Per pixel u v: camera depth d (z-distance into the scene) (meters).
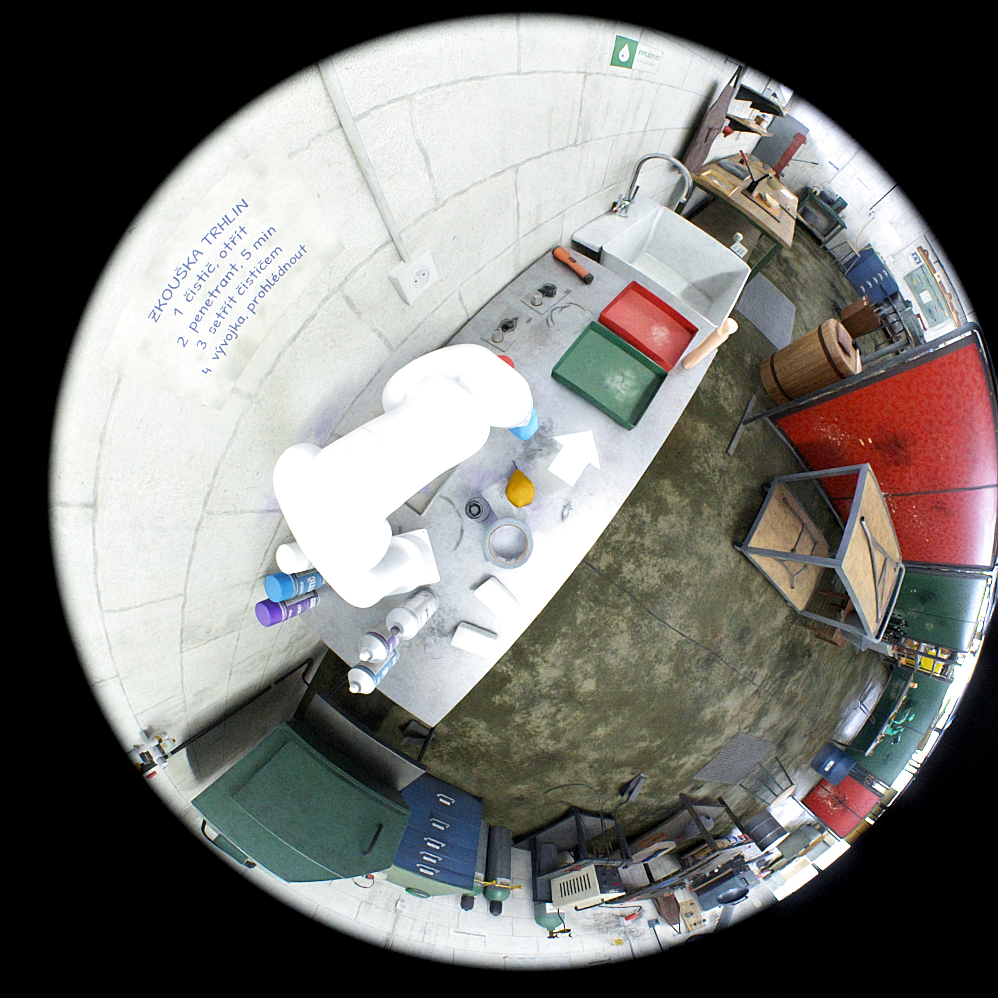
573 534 0.681
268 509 0.486
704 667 1.527
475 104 0.158
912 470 0.572
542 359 0.704
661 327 0.716
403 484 0.226
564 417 0.696
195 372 0.185
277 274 0.215
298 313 0.297
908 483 0.631
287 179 0.110
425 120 0.153
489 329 0.701
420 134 0.175
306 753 0.559
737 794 1.432
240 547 0.438
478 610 0.666
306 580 0.549
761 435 1.624
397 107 0.104
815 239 1.909
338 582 0.385
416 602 0.564
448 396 0.270
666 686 1.516
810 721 1.495
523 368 0.701
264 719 0.891
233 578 0.444
